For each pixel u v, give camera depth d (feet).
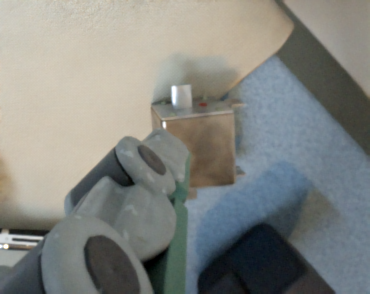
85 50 0.736
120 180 0.212
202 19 0.702
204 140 0.647
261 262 0.686
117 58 0.733
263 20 0.698
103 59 0.735
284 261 0.650
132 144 0.226
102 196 0.188
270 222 0.764
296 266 0.625
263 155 0.744
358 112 1.037
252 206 0.762
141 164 0.210
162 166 0.226
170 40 0.718
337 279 0.770
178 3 0.702
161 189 0.204
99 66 0.738
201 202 0.771
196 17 0.703
